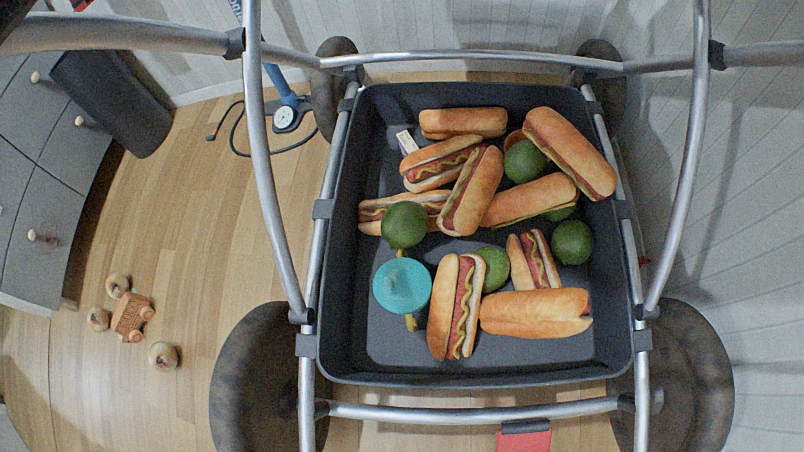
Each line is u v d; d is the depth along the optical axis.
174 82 0.698
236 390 0.240
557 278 0.423
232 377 0.244
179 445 0.404
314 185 0.661
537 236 0.445
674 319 0.327
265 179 0.253
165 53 0.584
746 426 0.228
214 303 0.548
